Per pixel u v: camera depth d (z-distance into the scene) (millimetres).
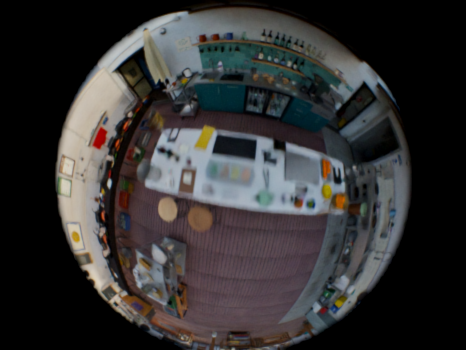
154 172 861
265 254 1625
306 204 937
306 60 800
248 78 1400
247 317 1099
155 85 2524
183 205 1811
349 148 2182
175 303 808
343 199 868
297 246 1639
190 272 1502
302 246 1639
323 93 1156
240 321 1031
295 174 985
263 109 1938
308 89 1253
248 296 1360
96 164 1263
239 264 1580
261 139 1080
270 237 1710
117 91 1126
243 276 1512
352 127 1672
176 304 819
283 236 1699
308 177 980
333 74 674
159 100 2479
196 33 534
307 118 1773
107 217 940
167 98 2474
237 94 1651
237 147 1053
